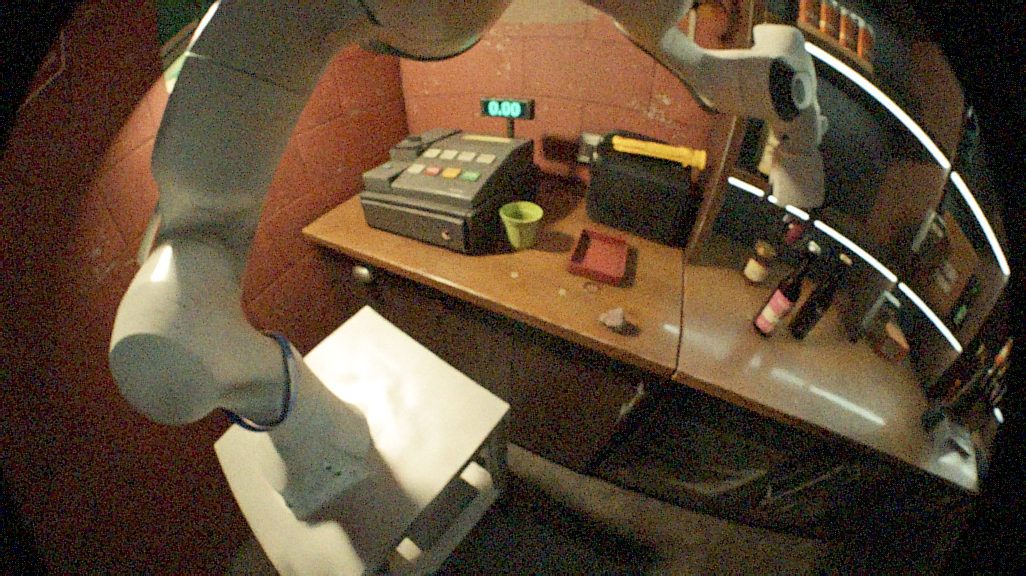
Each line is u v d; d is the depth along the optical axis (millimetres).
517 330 640
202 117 85
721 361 443
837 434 285
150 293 100
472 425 438
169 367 100
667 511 955
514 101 649
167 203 126
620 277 563
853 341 412
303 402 285
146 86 196
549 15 568
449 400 468
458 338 796
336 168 880
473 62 779
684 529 880
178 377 106
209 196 119
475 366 858
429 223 648
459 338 793
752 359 438
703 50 223
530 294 577
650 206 643
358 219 834
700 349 466
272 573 720
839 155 348
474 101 889
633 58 563
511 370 768
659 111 635
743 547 734
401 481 374
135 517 292
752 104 204
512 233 650
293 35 91
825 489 350
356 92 794
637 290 578
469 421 442
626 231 730
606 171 652
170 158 85
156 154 80
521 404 882
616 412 661
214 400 139
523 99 636
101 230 233
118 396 327
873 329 332
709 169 553
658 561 806
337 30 108
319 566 267
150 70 180
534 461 1185
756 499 618
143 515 329
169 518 439
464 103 910
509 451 1222
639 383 552
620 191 664
